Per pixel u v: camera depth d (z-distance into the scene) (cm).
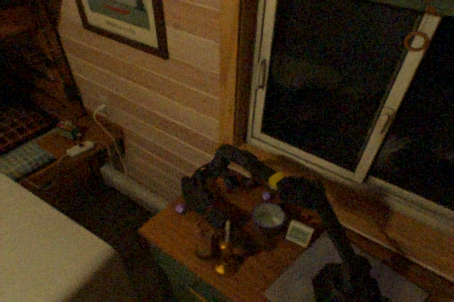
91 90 189.1
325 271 108.4
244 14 101.1
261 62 112.5
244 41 107.9
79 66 181.2
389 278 108.0
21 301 99.2
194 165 168.6
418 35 82.3
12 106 223.4
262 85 121.3
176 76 136.3
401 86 91.9
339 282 98.2
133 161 210.9
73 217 226.0
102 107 185.7
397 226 112.2
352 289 92.7
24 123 208.9
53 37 171.9
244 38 107.1
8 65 227.6
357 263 93.4
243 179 143.0
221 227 115.8
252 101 127.8
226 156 109.4
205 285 116.4
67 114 214.5
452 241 108.1
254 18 106.3
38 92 226.4
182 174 181.8
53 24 171.9
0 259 109.5
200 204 124.3
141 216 228.2
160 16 119.1
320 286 104.4
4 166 194.4
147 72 146.7
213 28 110.3
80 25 157.2
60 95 197.0
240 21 101.9
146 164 202.0
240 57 110.6
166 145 174.0
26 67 227.5
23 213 124.0
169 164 184.2
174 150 172.0
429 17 78.8
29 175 205.0
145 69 146.7
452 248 106.1
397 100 94.8
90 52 165.9
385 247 121.1
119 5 130.5
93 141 189.7
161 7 117.6
